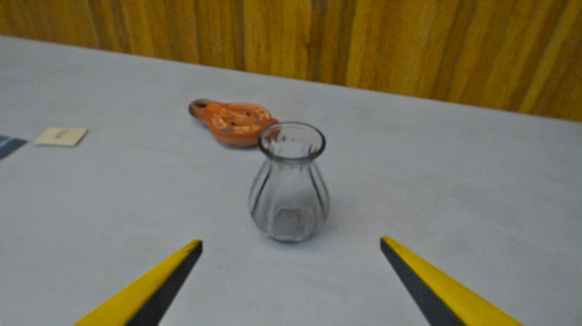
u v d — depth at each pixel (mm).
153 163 468
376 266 354
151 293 126
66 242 364
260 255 359
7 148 481
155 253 357
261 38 649
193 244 183
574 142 539
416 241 380
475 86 597
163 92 621
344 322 308
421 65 601
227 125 484
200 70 695
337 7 584
